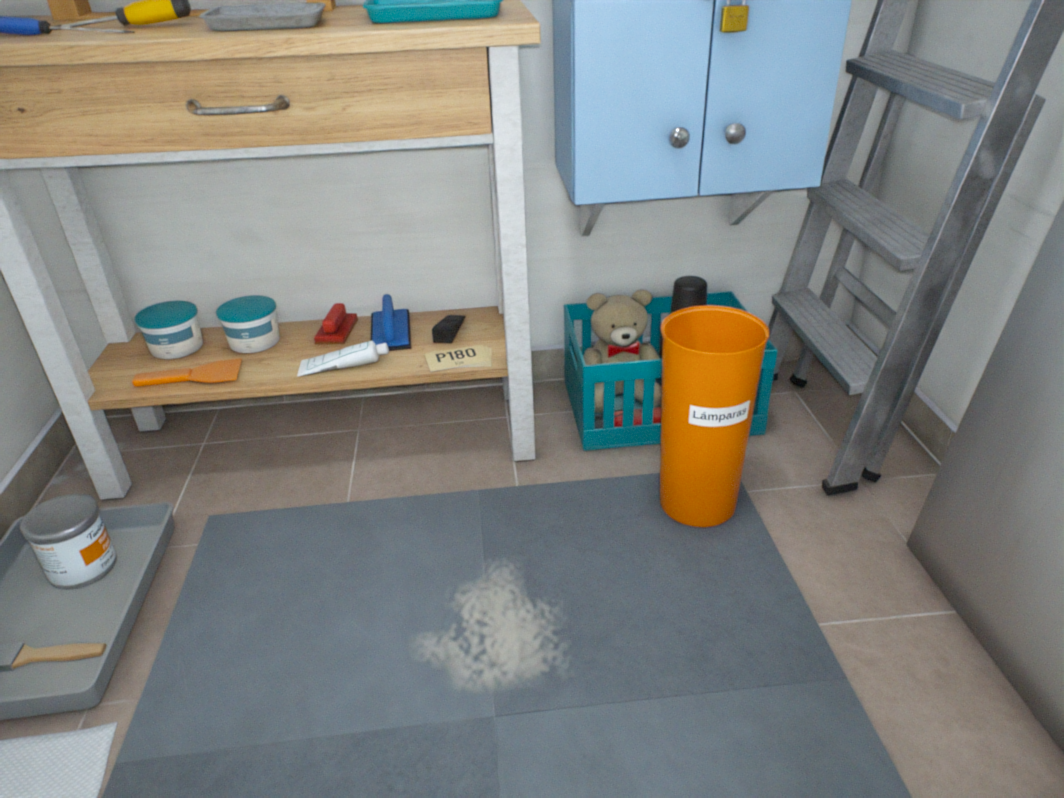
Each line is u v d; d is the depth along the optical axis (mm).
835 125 1528
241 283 1668
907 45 1555
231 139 1213
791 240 1746
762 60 1287
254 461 1630
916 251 1262
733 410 1264
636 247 1716
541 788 1007
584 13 1223
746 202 1587
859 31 1531
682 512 1398
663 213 1682
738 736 1059
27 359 1572
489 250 1685
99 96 1165
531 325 1790
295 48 1129
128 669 1198
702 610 1243
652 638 1200
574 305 1744
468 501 1488
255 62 1160
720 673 1143
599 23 1233
